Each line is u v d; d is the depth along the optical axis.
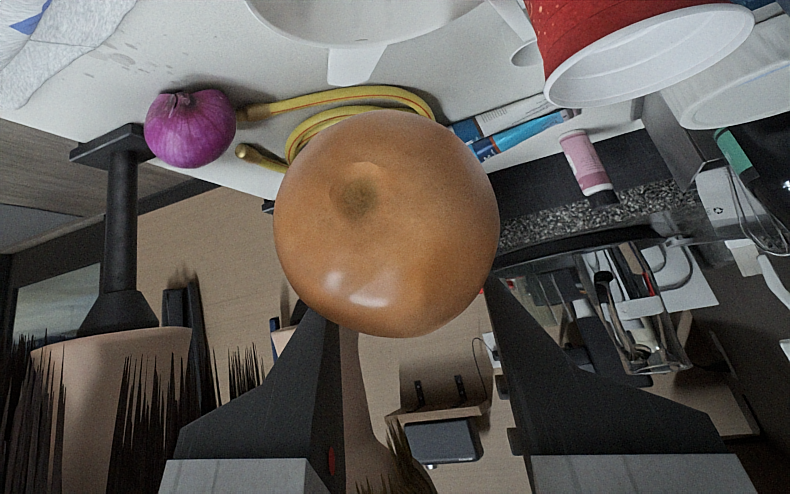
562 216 0.703
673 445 0.099
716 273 0.989
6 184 2.479
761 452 1.134
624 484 0.094
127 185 0.415
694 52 0.222
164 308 2.483
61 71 0.334
